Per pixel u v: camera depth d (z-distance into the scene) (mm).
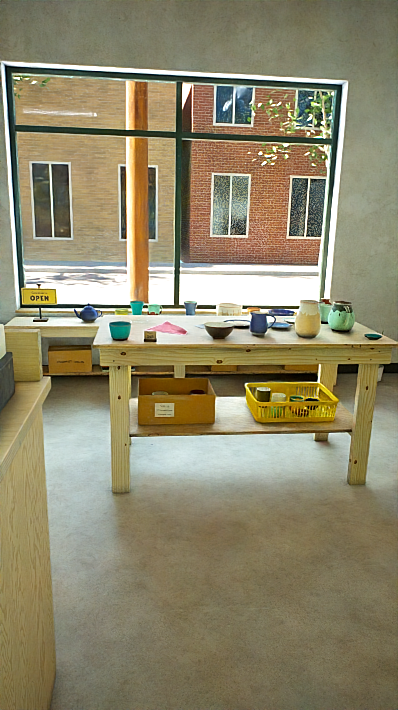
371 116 4230
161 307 4328
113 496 2567
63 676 1554
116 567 2045
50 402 3844
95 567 2042
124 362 2398
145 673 1571
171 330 2649
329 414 2776
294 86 4231
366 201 4399
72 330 4017
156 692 1509
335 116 4324
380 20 4056
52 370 4157
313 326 2535
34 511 1256
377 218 4446
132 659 1620
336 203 4398
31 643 1216
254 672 1584
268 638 1715
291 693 1517
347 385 4422
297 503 2544
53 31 3836
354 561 2117
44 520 1384
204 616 1803
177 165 4291
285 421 2764
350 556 2148
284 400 2876
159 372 4257
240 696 1503
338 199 4370
